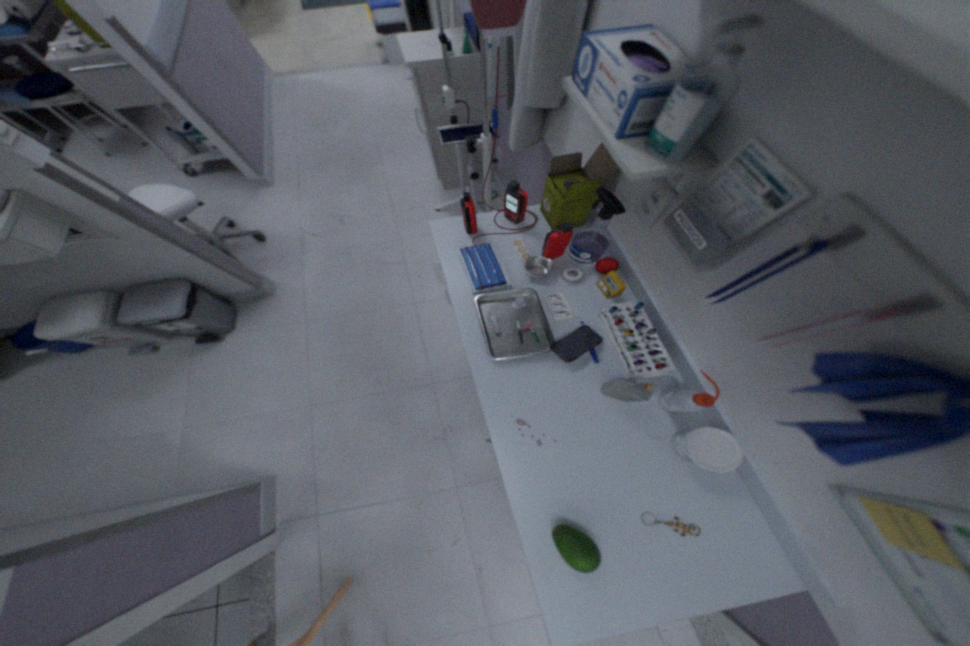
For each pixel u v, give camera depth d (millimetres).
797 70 394
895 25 179
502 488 1409
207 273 1557
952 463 362
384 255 1978
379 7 2711
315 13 3387
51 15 2143
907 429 327
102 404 1605
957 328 317
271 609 1242
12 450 1517
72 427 1559
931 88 299
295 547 1328
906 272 340
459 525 1351
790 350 508
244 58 2429
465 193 852
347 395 1602
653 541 637
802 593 631
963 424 292
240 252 2010
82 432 1547
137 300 1452
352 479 1436
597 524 652
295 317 1800
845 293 413
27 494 1434
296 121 2582
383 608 1237
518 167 1616
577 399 762
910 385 308
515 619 1216
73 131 2580
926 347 342
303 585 1273
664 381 777
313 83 2815
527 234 984
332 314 1804
